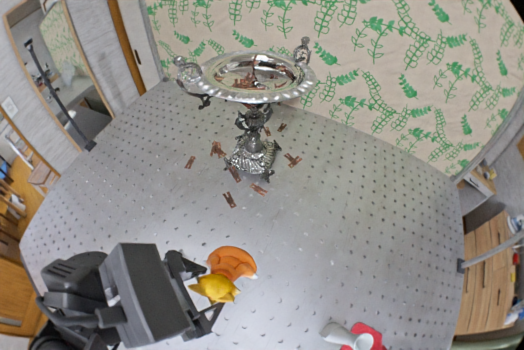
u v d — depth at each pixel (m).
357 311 0.379
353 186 0.598
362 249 0.477
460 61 0.267
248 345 0.355
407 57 0.410
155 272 0.106
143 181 0.629
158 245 0.504
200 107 0.410
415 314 0.331
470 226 1.020
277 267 0.468
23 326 0.516
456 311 0.277
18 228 1.234
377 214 0.535
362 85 0.598
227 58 0.431
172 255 0.213
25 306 0.623
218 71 0.419
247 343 0.358
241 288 0.440
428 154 0.621
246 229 0.531
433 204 0.535
